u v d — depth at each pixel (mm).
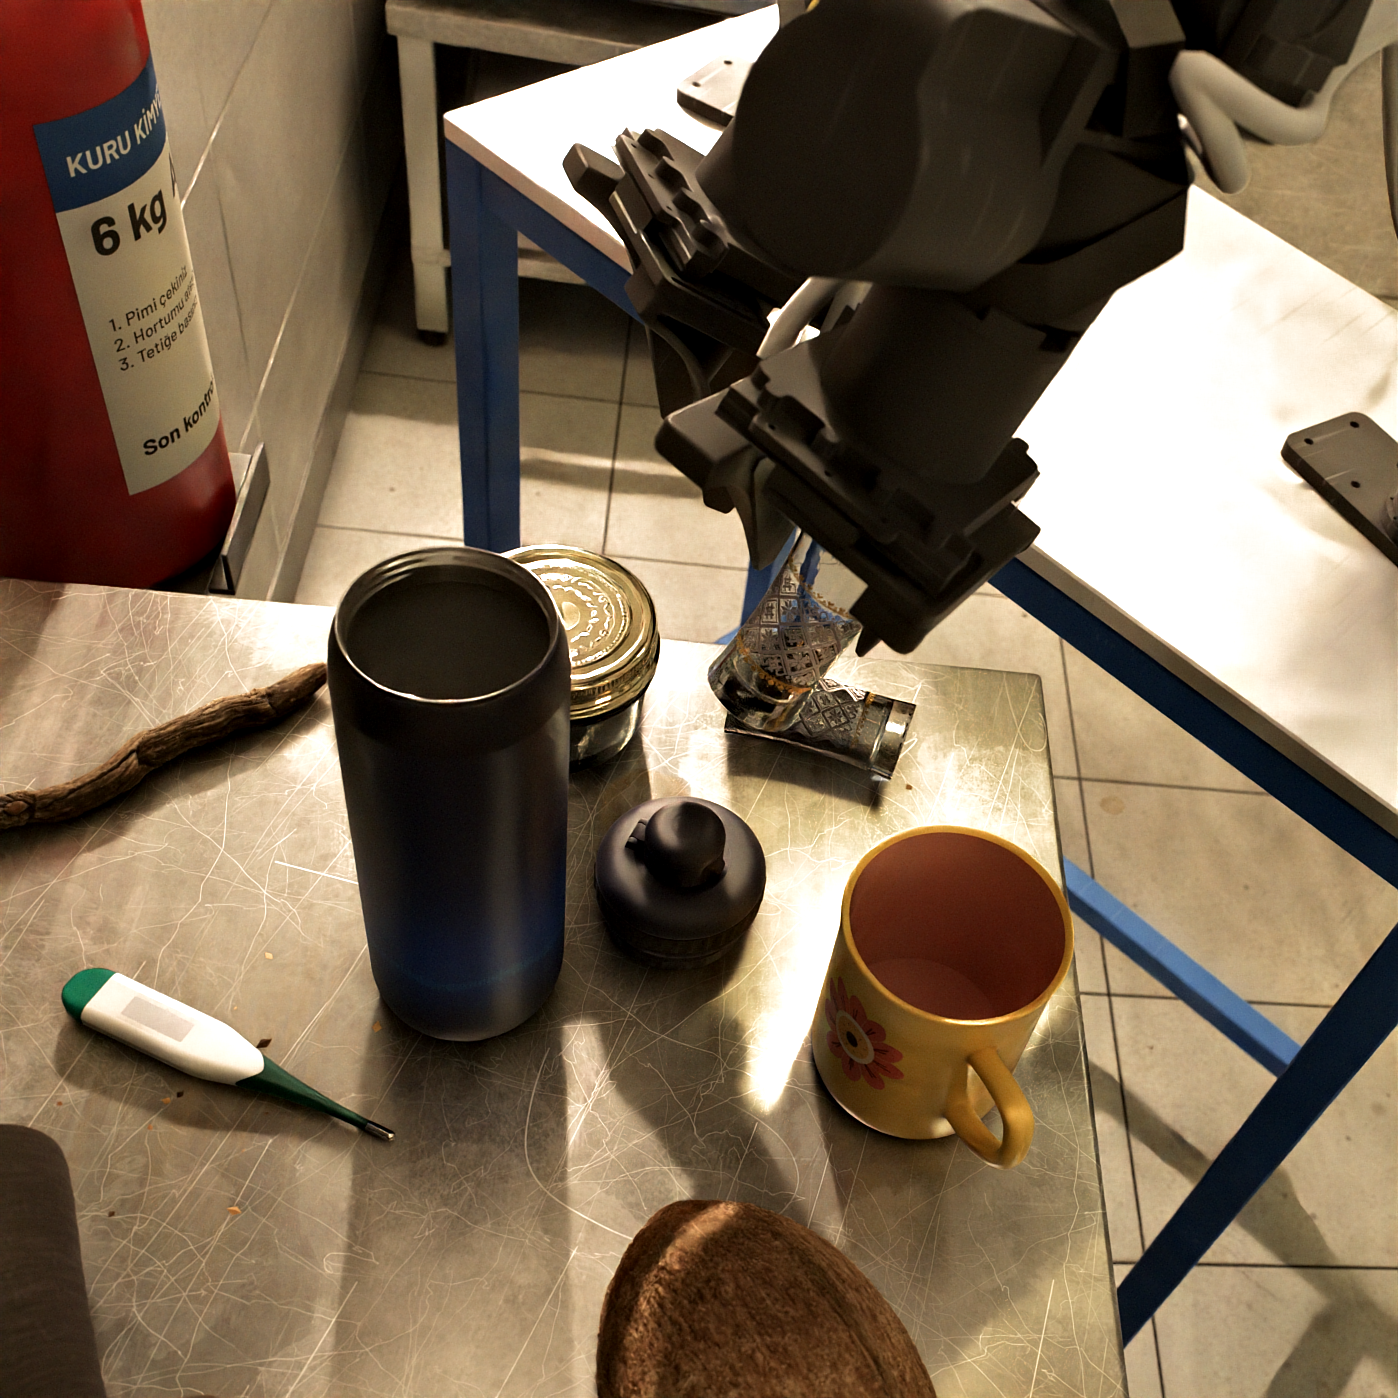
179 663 701
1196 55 349
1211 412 936
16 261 736
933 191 340
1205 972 1538
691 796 712
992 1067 562
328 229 1891
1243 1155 991
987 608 2090
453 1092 602
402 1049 608
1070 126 362
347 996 618
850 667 781
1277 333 1004
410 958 560
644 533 2049
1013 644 2058
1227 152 366
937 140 336
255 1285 544
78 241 745
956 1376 573
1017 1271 602
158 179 774
